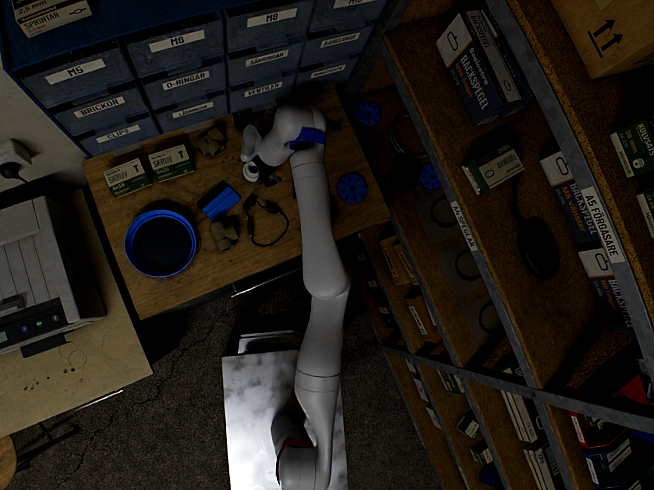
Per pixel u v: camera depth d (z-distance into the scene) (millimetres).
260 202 1093
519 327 891
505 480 1233
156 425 1758
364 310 1997
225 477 1795
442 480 1919
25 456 1269
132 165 978
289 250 1093
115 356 1100
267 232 1086
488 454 1520
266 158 883
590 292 956
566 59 570
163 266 1006
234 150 1096
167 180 1041
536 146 977
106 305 1114
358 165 1179
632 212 558
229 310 1911
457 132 925
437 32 955
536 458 1192
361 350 2037
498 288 905
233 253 1056
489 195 921
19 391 1020
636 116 593
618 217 555
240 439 1027
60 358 1062
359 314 2062
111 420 1713
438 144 907
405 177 1219
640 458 870
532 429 1200
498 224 916
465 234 938
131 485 1690
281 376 1076
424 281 1247
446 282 1259
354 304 2063
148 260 999
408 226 1255
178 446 1767
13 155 777
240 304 1927
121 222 999
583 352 927
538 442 1235
